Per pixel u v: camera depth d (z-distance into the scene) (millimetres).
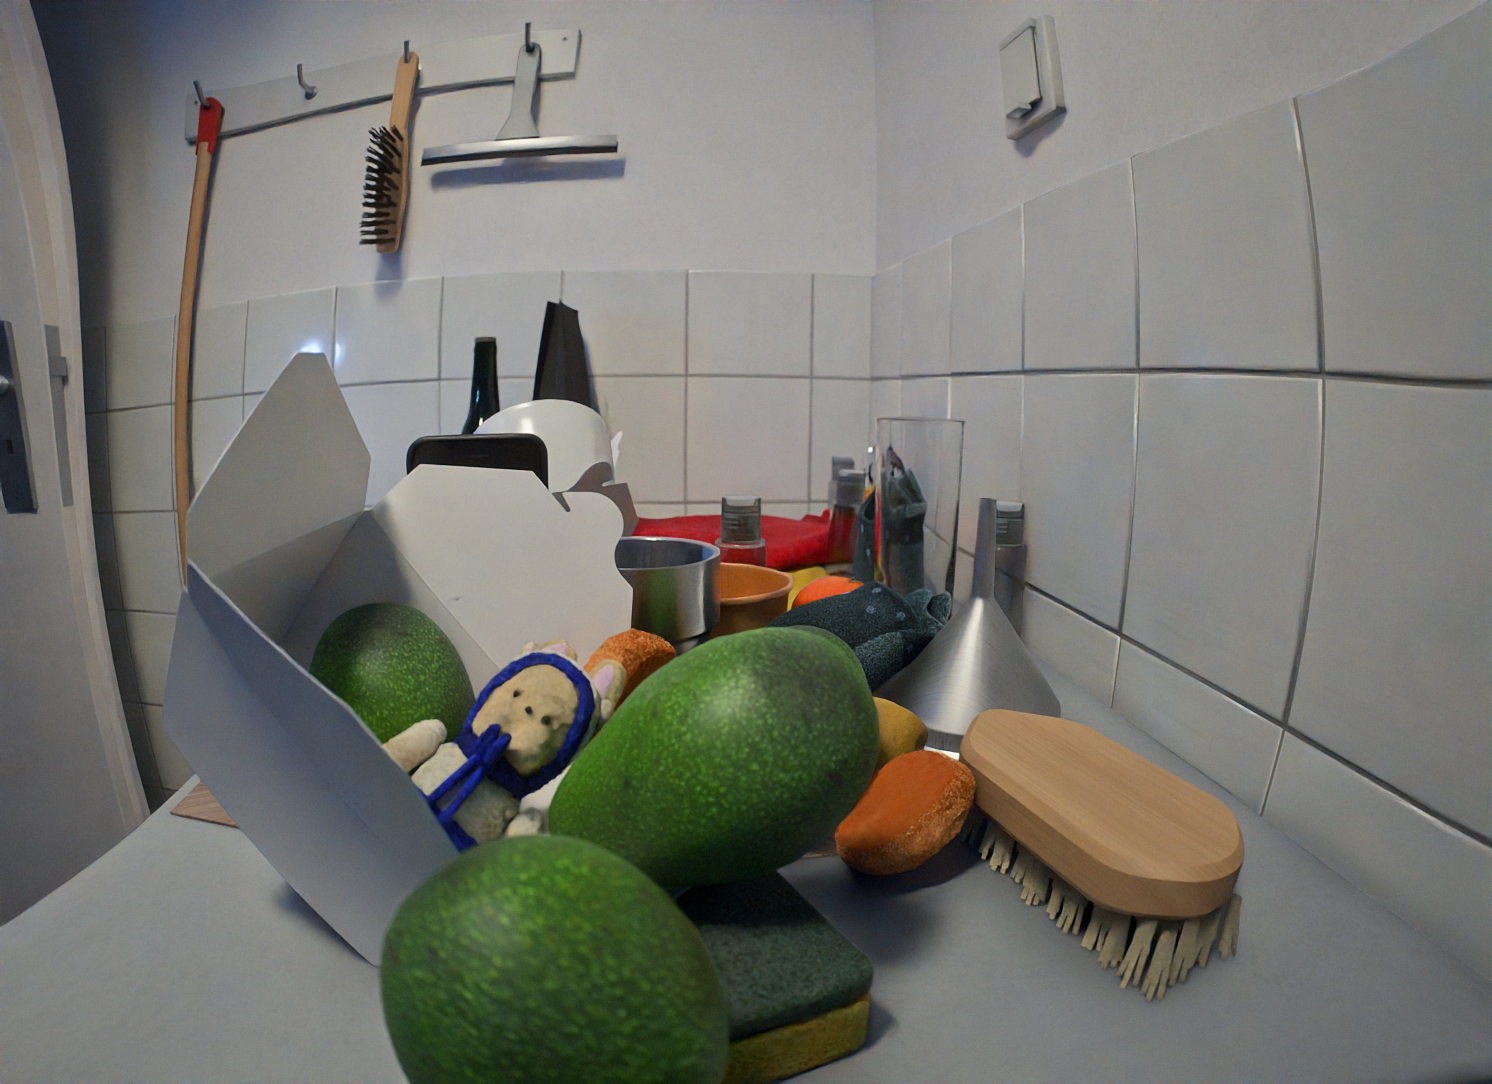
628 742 189
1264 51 260
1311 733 267
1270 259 288
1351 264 234
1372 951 177
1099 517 461
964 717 373
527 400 919
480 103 852
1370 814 220
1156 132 370
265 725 159
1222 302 330
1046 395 527
